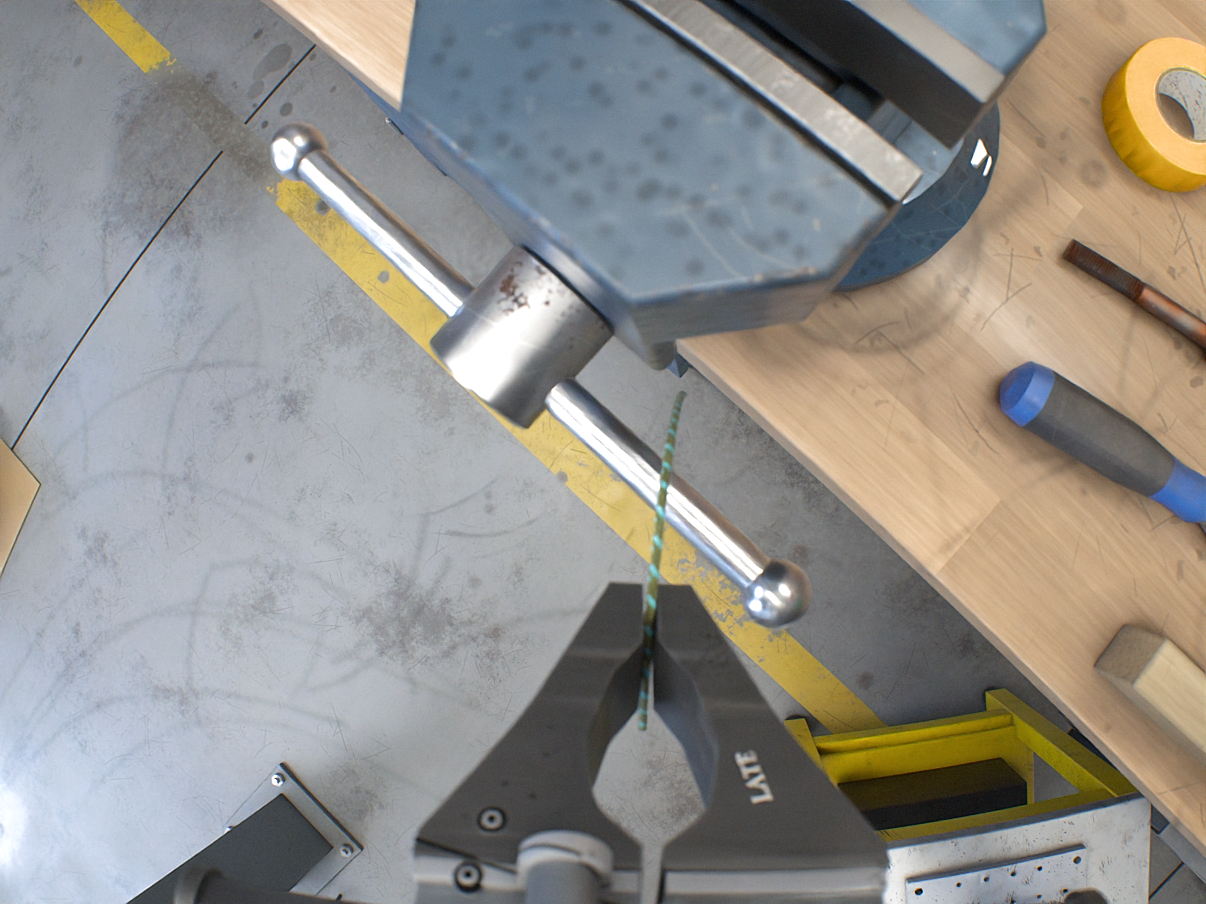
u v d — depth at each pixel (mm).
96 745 1340
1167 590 278
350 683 1264
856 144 145
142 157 1391
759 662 1171
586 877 113
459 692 1236
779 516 1179
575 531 1223
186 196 1373
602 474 1221
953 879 663
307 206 1323
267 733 1283
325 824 1246
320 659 1274
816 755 973
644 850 1179
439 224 1284
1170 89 281
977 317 296
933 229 283
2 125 1472
